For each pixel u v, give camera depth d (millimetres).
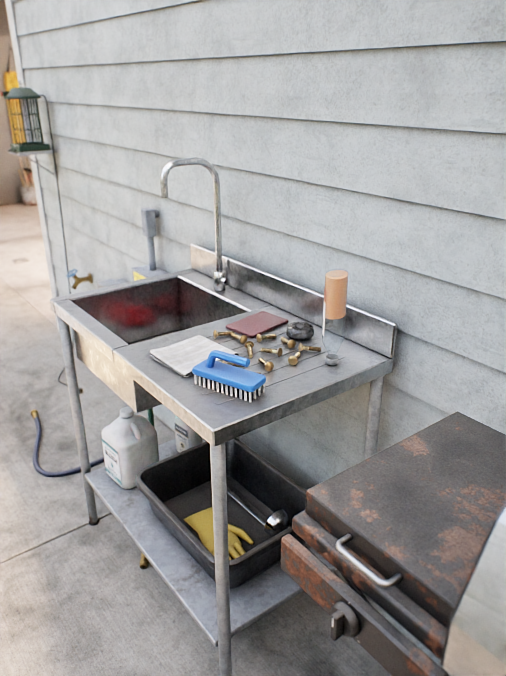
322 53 1364
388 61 1222
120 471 1900
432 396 1349
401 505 843
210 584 1565
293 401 1211
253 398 1208
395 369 1425
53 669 1600
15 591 1845
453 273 1217
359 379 1325
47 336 3682
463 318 1230
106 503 1873
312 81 1407
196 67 1785
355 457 1634
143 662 1617
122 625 1727
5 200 7592
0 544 2032
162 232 2228
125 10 2028
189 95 1845
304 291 1570
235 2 1564
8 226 6471
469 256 1180
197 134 1870
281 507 1786
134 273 2316
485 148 1097
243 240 1813
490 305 1174
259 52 1526
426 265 1268
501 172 1081
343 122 1366
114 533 2078
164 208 2179
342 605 786
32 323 3881
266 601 1513
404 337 1382
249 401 1194
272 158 1596
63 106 2728
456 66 1102
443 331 1278
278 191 1618
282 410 1200
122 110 2256
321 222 1505
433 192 1207
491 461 938
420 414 1401
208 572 1571
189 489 1913
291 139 1521
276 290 1671
